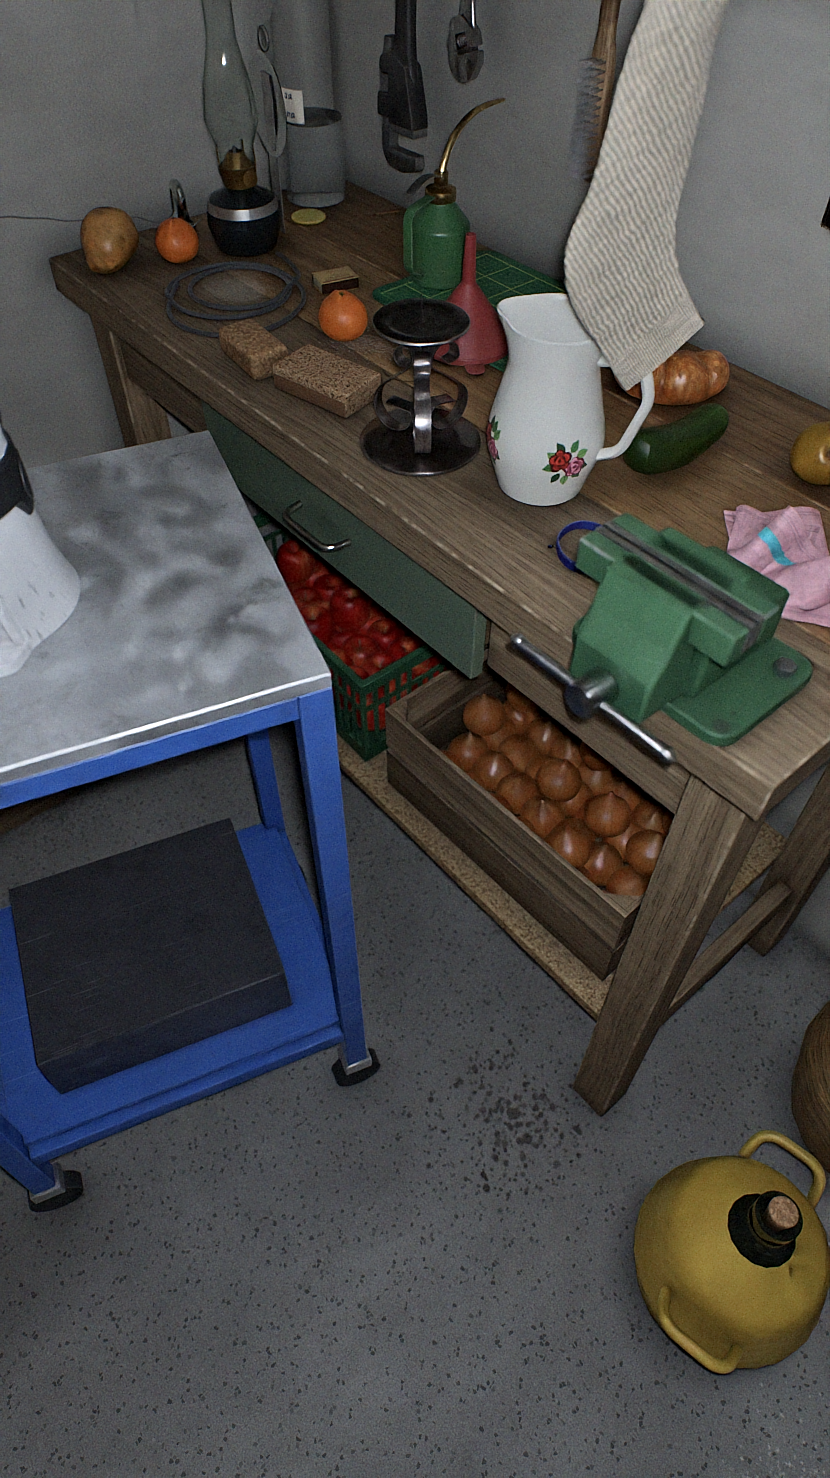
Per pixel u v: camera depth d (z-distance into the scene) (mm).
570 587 841
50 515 856
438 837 1430
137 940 1201
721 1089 1401
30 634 735
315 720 760
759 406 1045
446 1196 1301
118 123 1255
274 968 1178
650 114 609
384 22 1280
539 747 1488
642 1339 1193
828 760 1327
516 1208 1292
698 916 916
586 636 692
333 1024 1241
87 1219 1278
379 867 1651
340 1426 1132
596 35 1053
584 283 691
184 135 1320
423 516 907
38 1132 1142
